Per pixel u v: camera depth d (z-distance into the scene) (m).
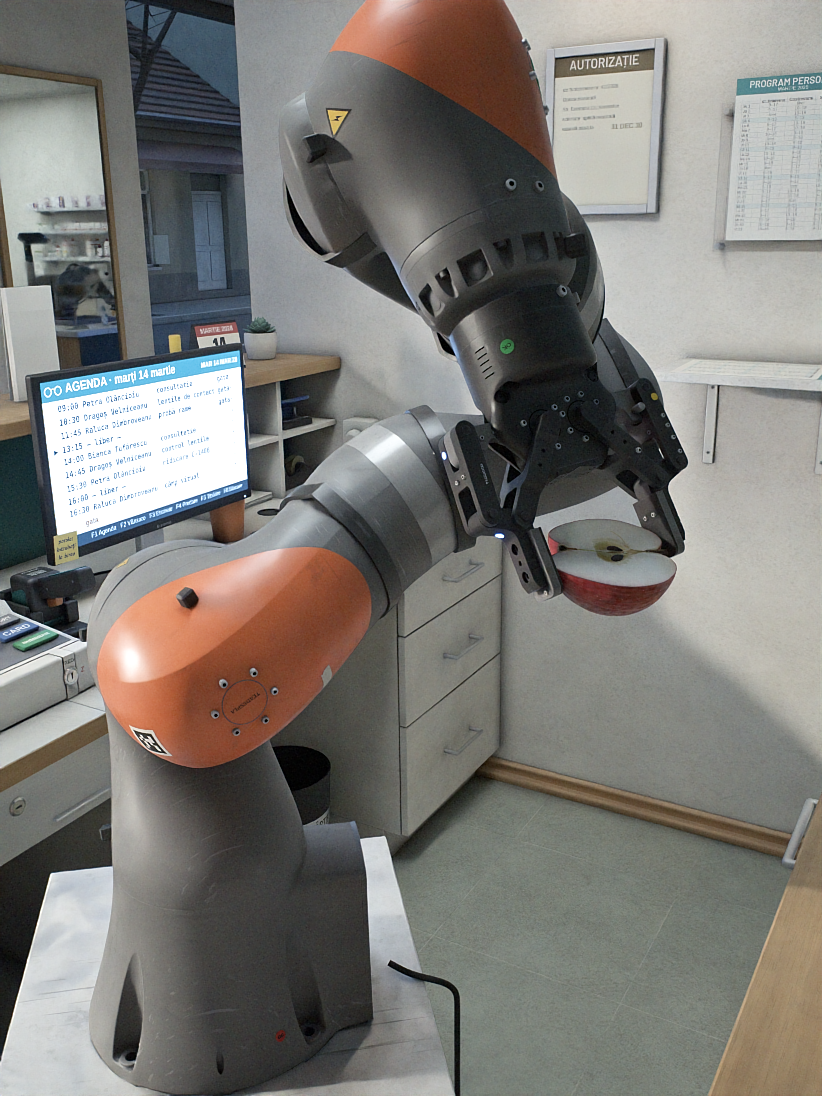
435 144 0.559
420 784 2.320
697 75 2.041
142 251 3.951
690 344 2.183
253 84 2.552
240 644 0.762
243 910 0.864
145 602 0.793
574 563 0.559
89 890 1.139
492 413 0.572
